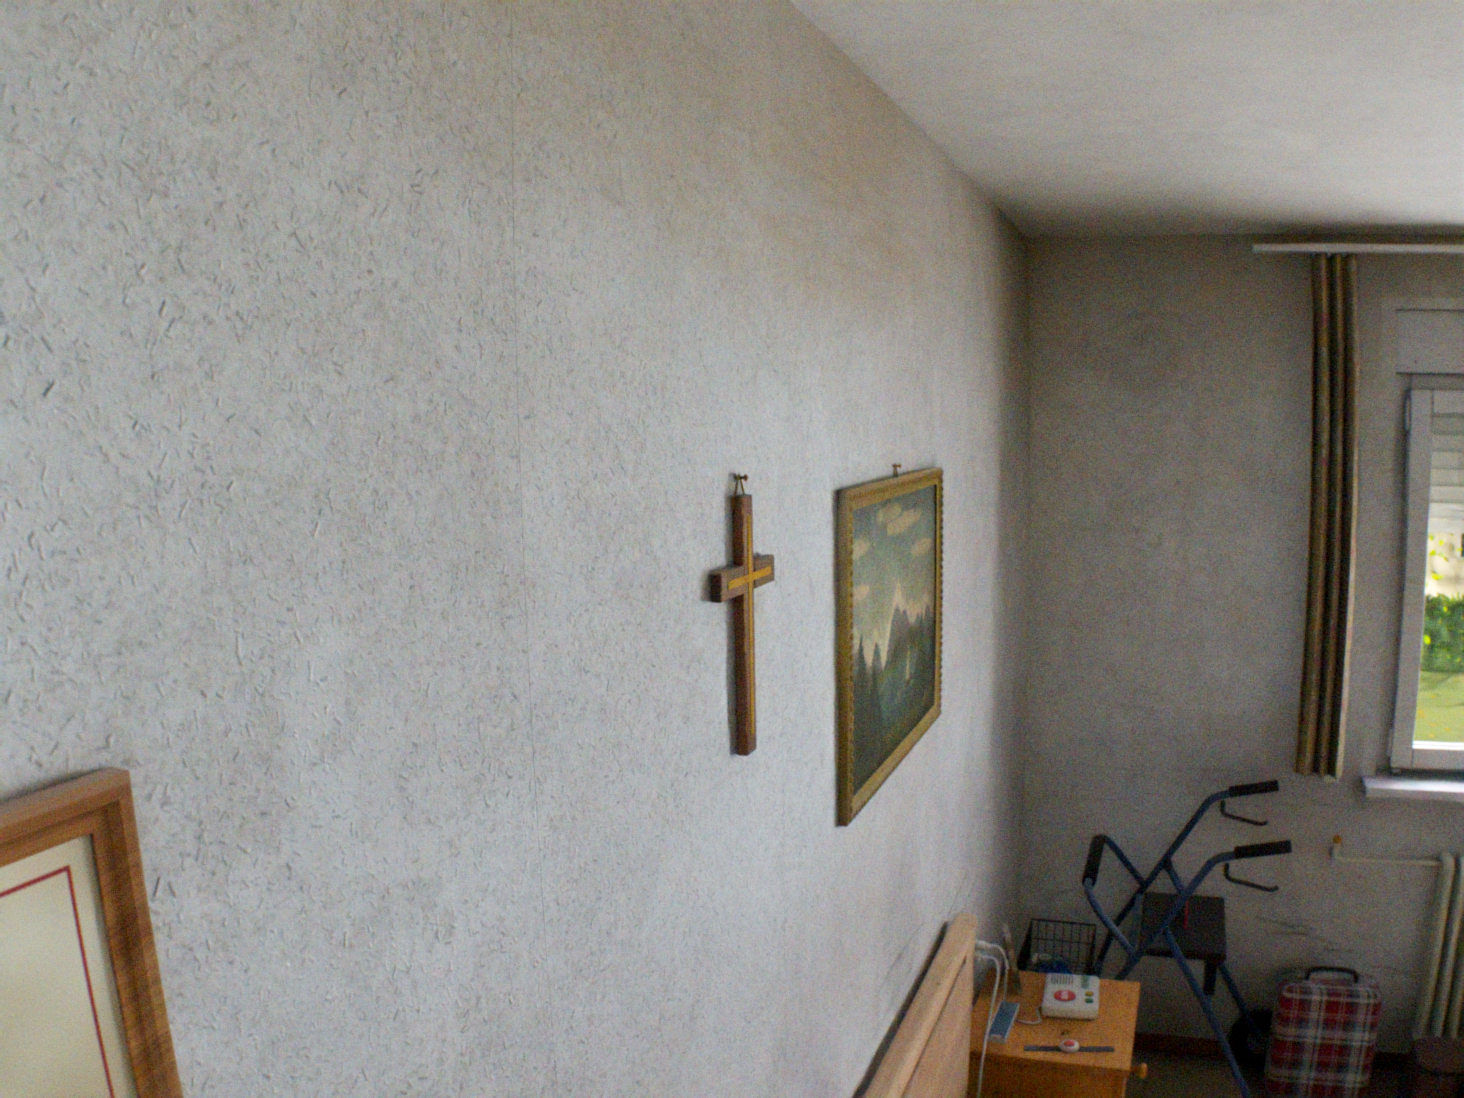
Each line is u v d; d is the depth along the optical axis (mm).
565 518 855
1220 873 3227
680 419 1038
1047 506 3287
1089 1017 2526
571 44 829
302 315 586
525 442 799
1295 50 1378
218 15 510
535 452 812
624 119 914
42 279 434
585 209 863
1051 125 1872
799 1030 1430
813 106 1368
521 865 808
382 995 661
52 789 443
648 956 1008
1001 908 3108
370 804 652
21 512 432
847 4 1293
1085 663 3304
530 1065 821
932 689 2059
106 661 476
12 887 419
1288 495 3029
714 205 1093
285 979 583
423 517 694
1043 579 3319
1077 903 3400
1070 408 3225
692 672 1081
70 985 444
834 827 1536
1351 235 2868
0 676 424
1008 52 1470
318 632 609
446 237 701
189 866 522
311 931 604
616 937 949
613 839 940
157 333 496
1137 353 3134
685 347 1043
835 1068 1599
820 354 1414
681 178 1021
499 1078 781
